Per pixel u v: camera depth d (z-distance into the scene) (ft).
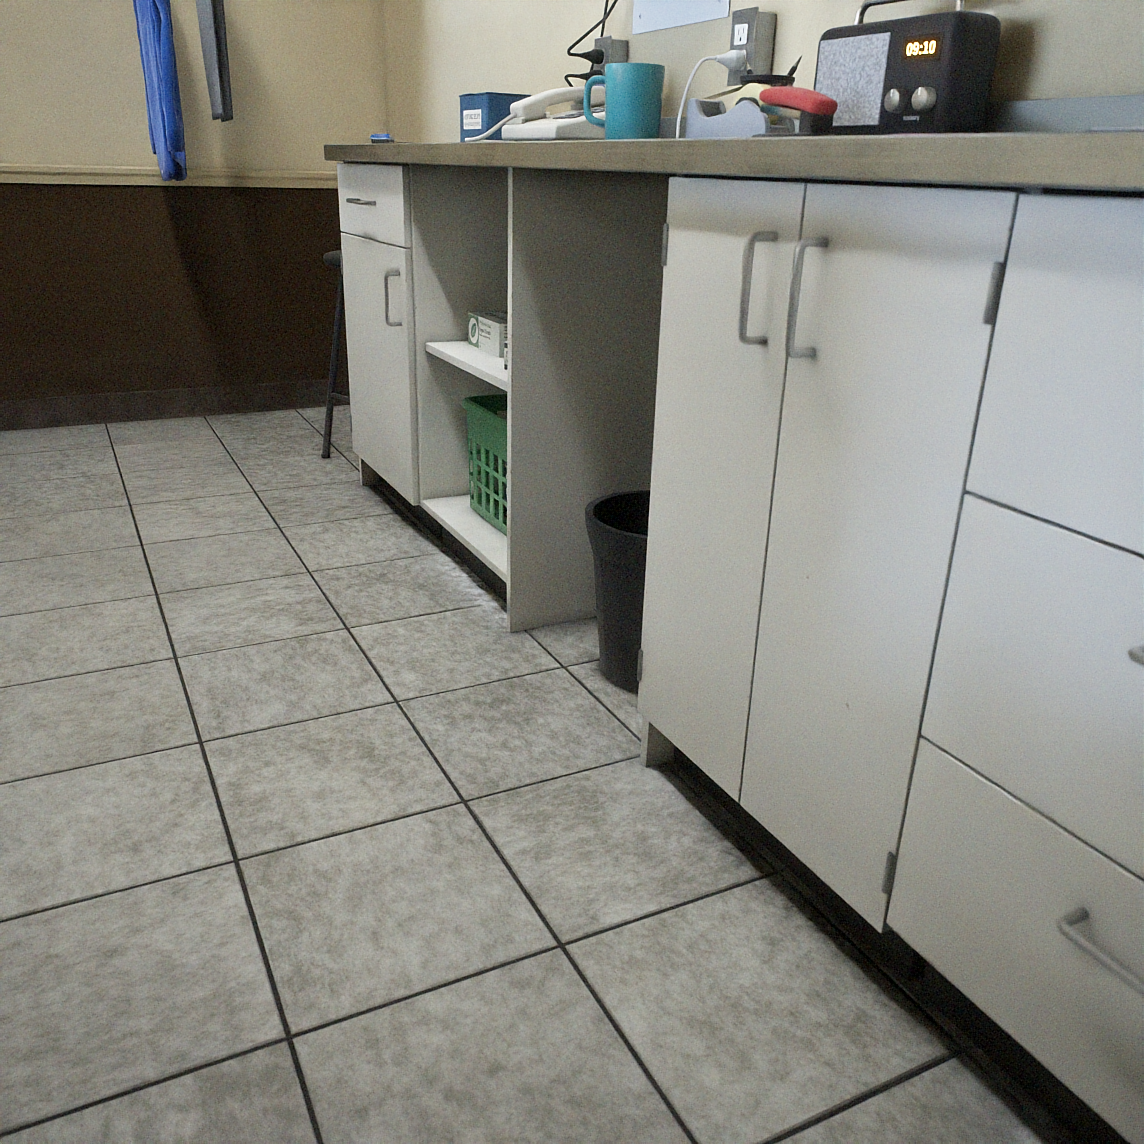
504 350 6.490
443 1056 3.444
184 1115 3.205
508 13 8.393
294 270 11.710
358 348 8.635
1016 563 2.821
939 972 3.663
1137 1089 2.719
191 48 10.482
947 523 3.025
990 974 3.138
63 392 11.067
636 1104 3.289
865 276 3.178
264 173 11.154
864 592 3.396
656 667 4.763
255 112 10.956
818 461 3.508
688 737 4.591
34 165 10.182
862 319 3.217
